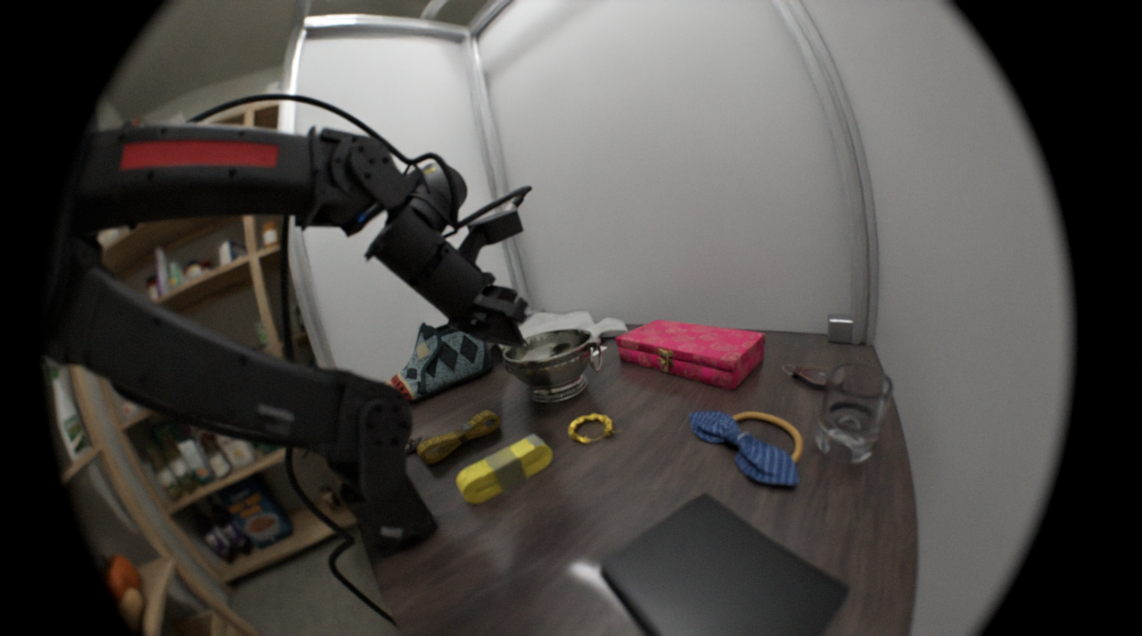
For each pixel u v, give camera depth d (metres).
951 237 0.060
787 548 0.113
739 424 0.244
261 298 0.672
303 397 0.132
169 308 0.440
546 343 0.465
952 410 0.061
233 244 0.632
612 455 0.256
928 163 0.063
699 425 0.255
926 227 0.092
